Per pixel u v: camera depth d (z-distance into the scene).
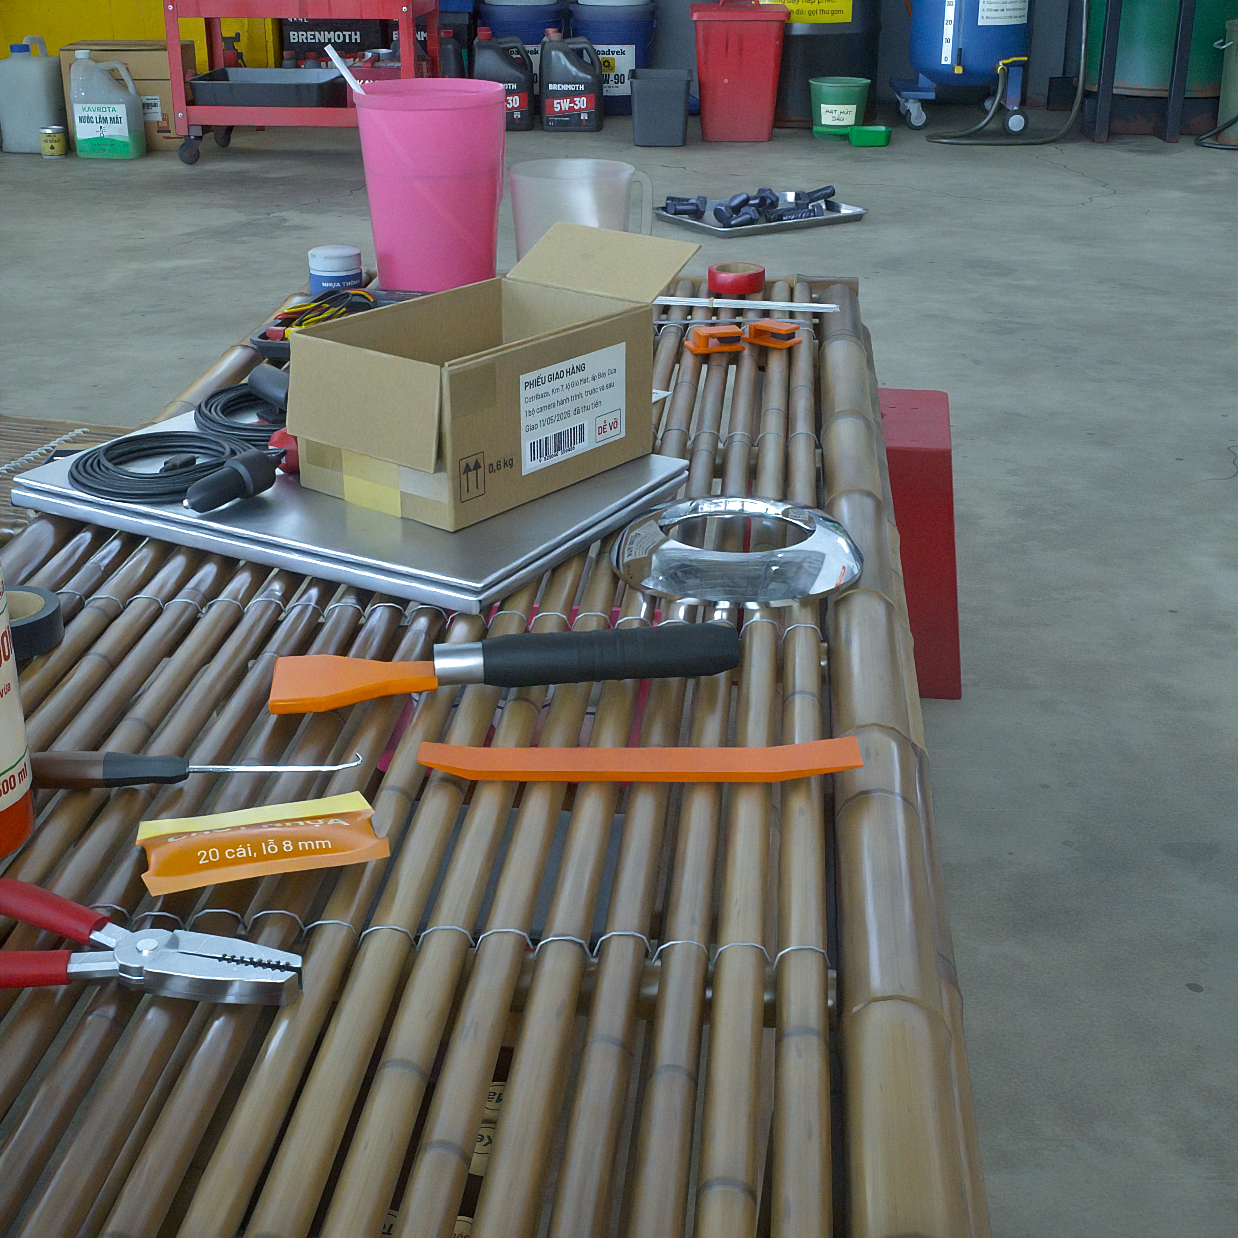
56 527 1.102
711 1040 0.631
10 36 5.884
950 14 5.550
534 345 1.040
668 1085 0.600
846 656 0.929
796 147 5.398
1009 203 4.539
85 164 5.118
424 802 0.781
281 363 1.464
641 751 0.810
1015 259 3.918
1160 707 1.870
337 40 5.909
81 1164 0.565
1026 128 5.609
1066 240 4.108
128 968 0.643
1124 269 3.823
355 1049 0.620
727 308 1.618
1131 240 4.107
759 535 1.083
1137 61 5.605
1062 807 1.675
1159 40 5.554
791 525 1.105
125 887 0.717
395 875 0.725
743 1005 0.642
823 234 4.175
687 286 1.704
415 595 0.977
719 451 1.274
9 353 3.193
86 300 3.569
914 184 4.798
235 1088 1.050
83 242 4.098
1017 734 1.814
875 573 1.028
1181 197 4.615
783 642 0.963
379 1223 0.548
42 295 3.610
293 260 3.916
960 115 6.045
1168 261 3.897
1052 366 3.106
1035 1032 1.357
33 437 1.721
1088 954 1.452
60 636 0.935
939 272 3.798
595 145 5.438
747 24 5.327
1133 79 5.631
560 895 0.711
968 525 2.375
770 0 5.626
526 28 5.935
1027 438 2.726
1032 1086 1.297
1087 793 1.700
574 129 5.689
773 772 0.791
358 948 0.690
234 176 4.927
